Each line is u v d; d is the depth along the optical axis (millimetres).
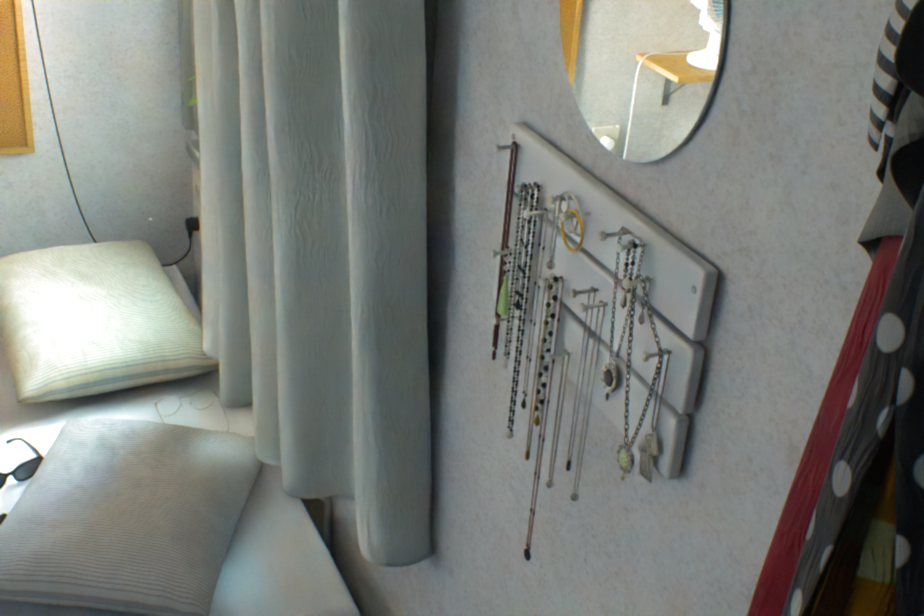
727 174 1099
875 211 702
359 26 1535
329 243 1816
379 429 1772
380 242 1647
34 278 2768
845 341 729
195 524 2081
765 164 1049
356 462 1827
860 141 942
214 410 2582
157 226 3170
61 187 3023
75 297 2682
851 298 974
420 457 1817
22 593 1976
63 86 2915
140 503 2098
